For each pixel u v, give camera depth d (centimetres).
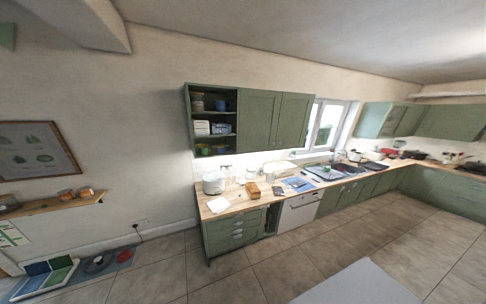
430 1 68.2
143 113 113.0
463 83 221.3
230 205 119.0
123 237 151.0
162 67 105.5
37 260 127.0
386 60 144.2
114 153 116.8
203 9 76.8
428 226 192.6
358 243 165.2
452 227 191.7
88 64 90.7
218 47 113.7
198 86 95.1
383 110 196.1
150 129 119.6
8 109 85.9
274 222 159.3
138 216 149.2
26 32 77.1
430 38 101.1
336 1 69.4
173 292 117.4
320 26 89.8
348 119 227.9
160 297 114.1
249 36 103.5
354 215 210.5
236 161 167.6
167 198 153.5
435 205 232.5
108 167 119.4
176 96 116.8
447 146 243.0
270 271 134.3
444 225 194.9
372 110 207.3
